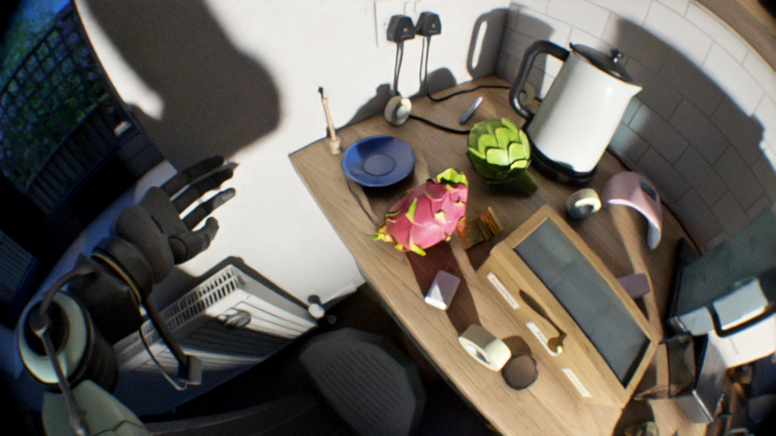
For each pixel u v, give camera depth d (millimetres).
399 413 652
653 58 248
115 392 286
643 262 279
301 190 510
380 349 788
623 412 156
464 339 216
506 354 193
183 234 200
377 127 459
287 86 330
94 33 82
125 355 301
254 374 901
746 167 133
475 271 289
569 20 358
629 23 248
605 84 232
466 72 564
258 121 339
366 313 1104
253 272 584
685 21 137
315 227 633
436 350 241
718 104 158
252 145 361
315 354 771
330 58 340
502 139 302
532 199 357
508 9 463
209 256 444
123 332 95
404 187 372
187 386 556
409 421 635
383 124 465
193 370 135
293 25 264
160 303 404
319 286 902
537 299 199
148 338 339
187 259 196
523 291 216
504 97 540
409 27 340
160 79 191
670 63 219
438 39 434
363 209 349
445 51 470
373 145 409
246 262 540
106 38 100
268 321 618
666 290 243
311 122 409
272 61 286
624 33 272
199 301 408
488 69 608
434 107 501
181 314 386
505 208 347
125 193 334
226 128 309
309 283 832
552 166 371
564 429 167
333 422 580
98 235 272
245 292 452
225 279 456
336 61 351
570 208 318
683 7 122
